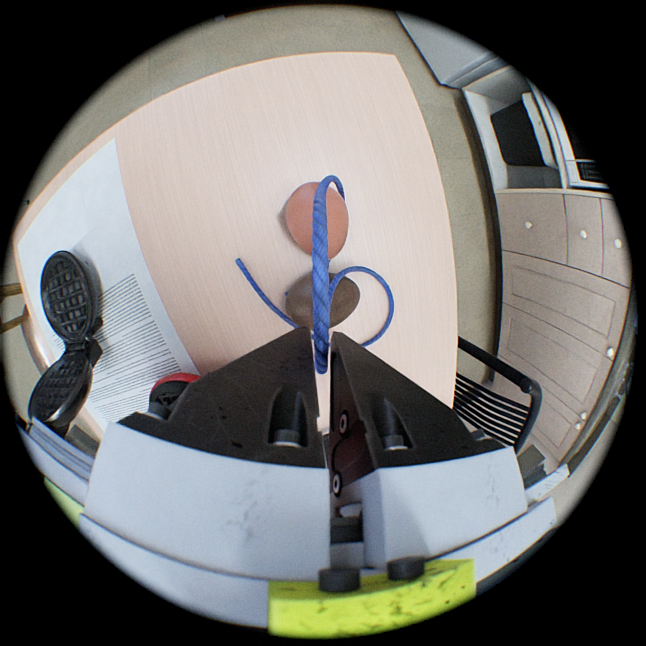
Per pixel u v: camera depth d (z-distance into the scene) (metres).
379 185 0.239
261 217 0.234
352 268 0.240
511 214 0.784
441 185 0.246
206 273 0.245
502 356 1.134
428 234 0.267
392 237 0.262
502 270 1.074
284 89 0.181
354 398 0.059
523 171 0.785
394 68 0.177
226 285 0.253
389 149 0.224
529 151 0.561
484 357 0.514
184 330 0.262
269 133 0.201
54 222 0.169
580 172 0.330
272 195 0.227
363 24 0.517
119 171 0.178
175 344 0.266
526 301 0.862
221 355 0.281
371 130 0.213
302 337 0.087
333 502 0.055
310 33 0.540
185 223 0.221
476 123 0.689
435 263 0.282
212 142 0.194
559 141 0.357
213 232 0.231
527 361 0.924
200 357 0.278
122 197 0.192
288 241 0.248
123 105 0.523
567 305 0.606
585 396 0.518
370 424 0.050
